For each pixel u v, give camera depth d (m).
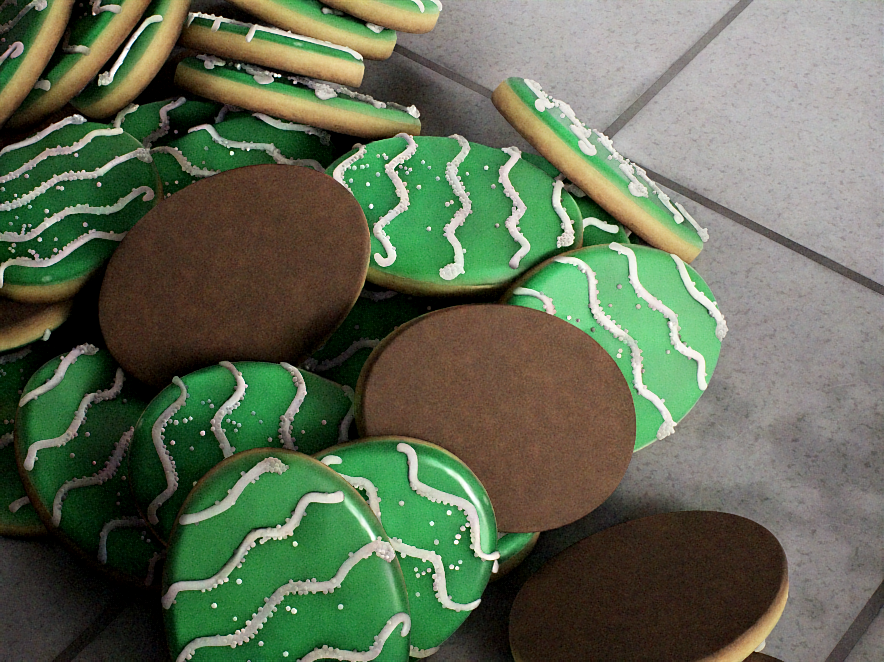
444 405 0.614
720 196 0.767
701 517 0.636
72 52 0.737
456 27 0.836
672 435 0.683
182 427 0.618
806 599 0.637
